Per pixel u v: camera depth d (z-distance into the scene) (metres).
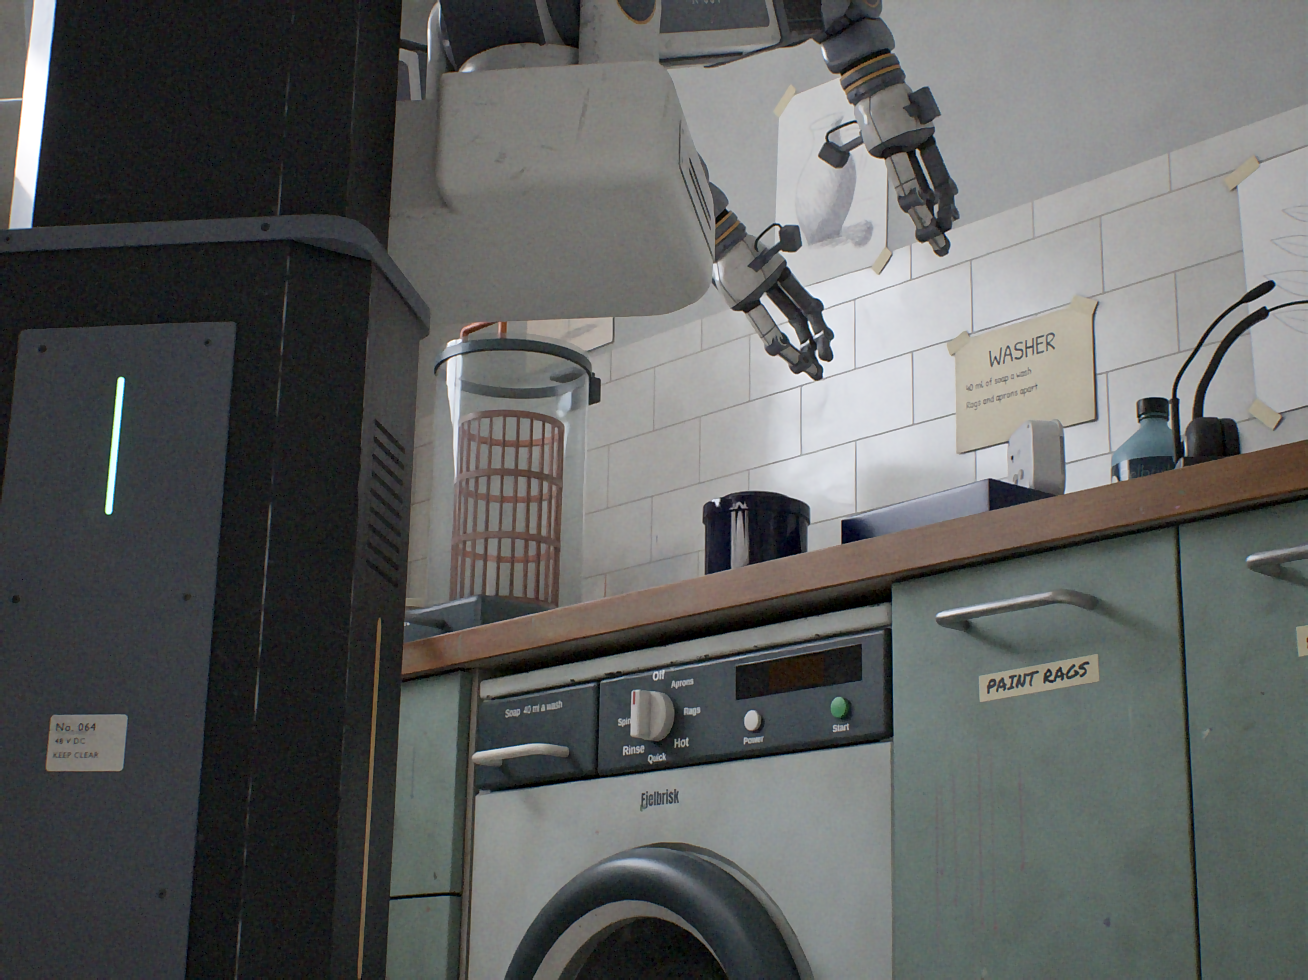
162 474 1.212
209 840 1.149
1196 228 2.408
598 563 3.103
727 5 1.764
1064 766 1.654
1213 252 2.383
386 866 1.268
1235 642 1.560
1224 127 2.407
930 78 2.783
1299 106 2.335
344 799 1.191
